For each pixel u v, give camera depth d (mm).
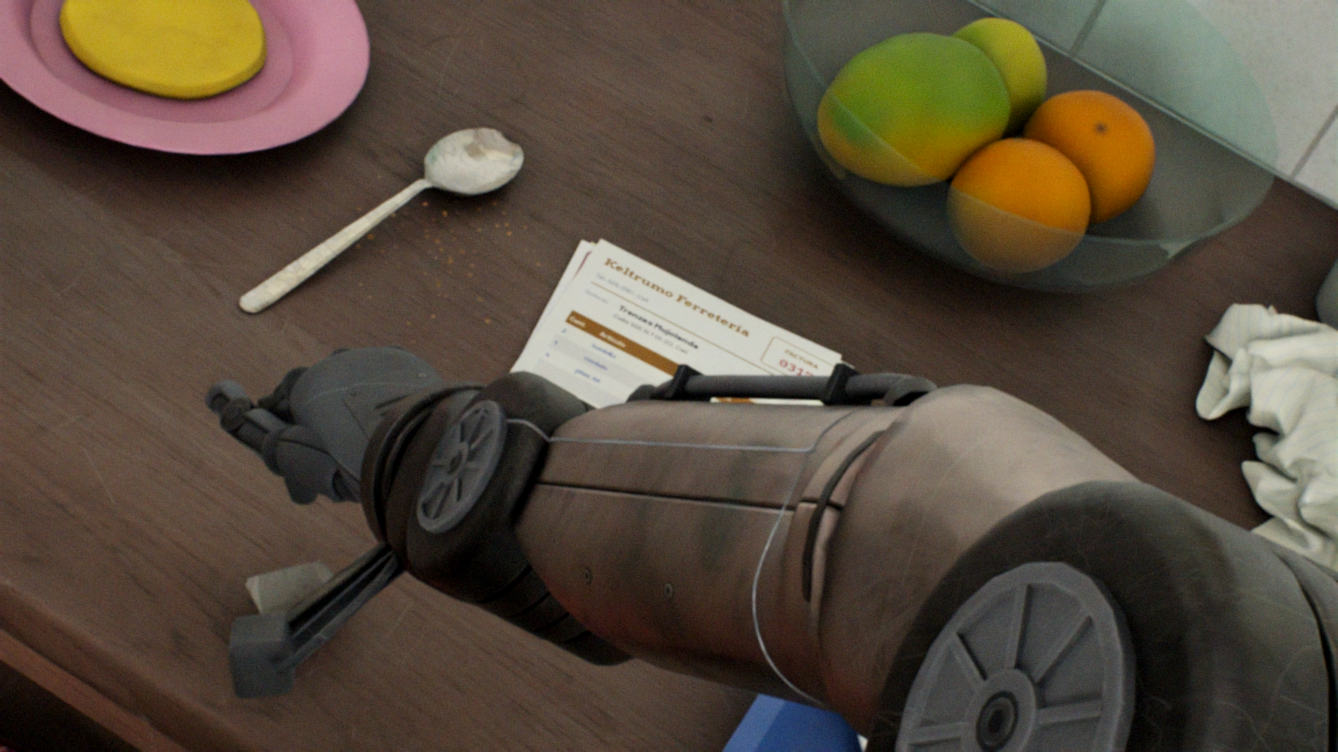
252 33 1145
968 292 1207
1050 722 376
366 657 926
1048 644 386
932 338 1172
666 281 1134
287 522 961
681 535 547
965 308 1197
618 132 1209
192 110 1111
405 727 909
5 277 1007
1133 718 364
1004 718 384
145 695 895
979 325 1191
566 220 1148
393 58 1193
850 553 472
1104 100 1236
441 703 922
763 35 1310
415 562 661
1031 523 406
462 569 643
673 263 1150
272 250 1069
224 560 938
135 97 1105
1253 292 1286
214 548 940
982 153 1192
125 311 1015
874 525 469
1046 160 1178
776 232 1192
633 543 566
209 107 1116
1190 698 355
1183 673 358
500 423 651
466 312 1081
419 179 1135
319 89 1132
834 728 971
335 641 927
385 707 912
